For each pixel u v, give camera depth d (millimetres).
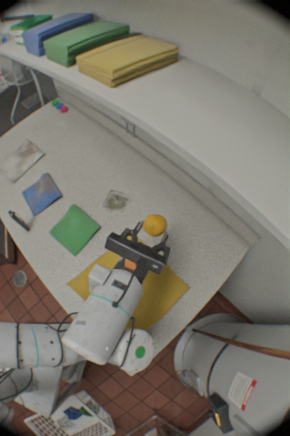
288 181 291
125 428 1122
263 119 347
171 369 1345
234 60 356
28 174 916
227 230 813
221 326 1191
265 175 294
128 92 364
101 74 357
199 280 741
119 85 375
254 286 1001
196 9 300
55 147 974
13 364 313
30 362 336
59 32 425
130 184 889
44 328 404
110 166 924
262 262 815
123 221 827
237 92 379
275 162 305
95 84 379
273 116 354
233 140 319
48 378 737
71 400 1211
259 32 257
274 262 746
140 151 938
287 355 348
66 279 740
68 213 817
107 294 415
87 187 884
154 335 668
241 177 291
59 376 747
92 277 434
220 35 325
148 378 1318
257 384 433
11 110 1513
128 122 801
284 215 268
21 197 869
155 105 348
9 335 332
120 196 867
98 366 1352
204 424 1017
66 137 998
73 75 399
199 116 339
